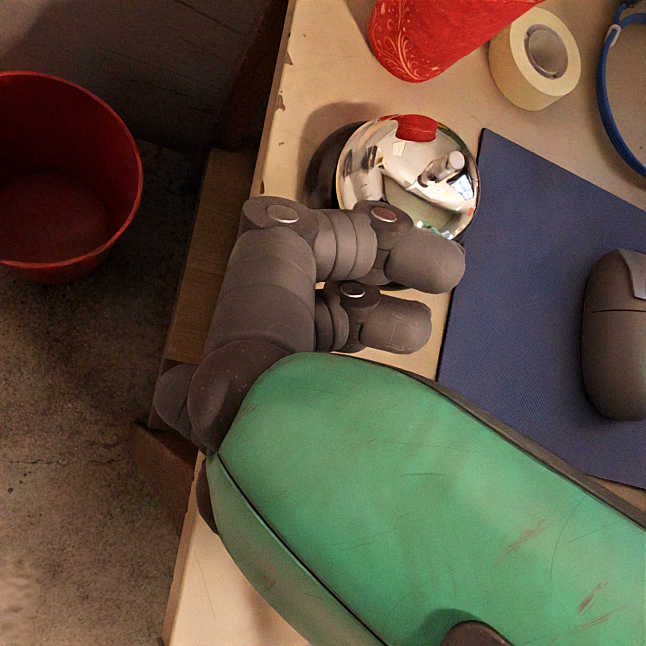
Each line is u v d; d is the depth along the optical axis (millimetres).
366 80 292
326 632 96
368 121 277
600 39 371
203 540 233
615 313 309
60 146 835
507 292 310
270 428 90
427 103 306
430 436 81
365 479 80
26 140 807
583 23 366
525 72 312
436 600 74
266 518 90
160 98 839
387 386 87
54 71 811
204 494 119
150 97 840
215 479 101
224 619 233
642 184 371
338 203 248
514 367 306
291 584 93
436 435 81
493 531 73
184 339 766
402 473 78
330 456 83
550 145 340
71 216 919
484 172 313
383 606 78
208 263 791
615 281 314
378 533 78
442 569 74
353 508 80
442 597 73
